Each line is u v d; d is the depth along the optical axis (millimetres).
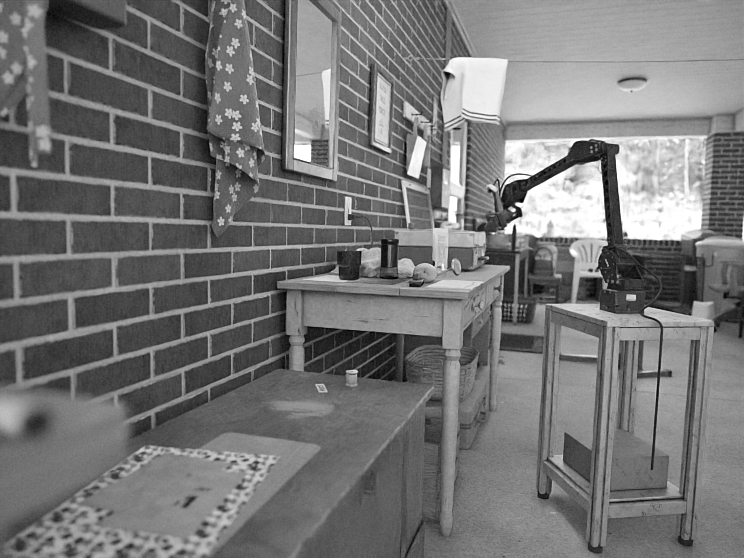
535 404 3007
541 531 1715
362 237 2521
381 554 1149
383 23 2661
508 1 3996
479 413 2625
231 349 1536
